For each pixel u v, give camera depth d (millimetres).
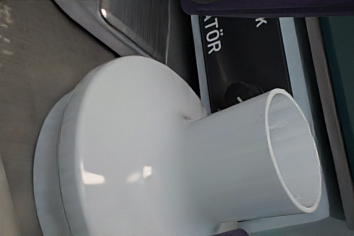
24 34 264
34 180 242
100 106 239
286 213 234
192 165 239
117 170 233
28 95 255
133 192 235
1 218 184
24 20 266
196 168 238
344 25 350
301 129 264
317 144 317
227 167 229
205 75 366
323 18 325
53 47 278
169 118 264
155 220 240
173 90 288
